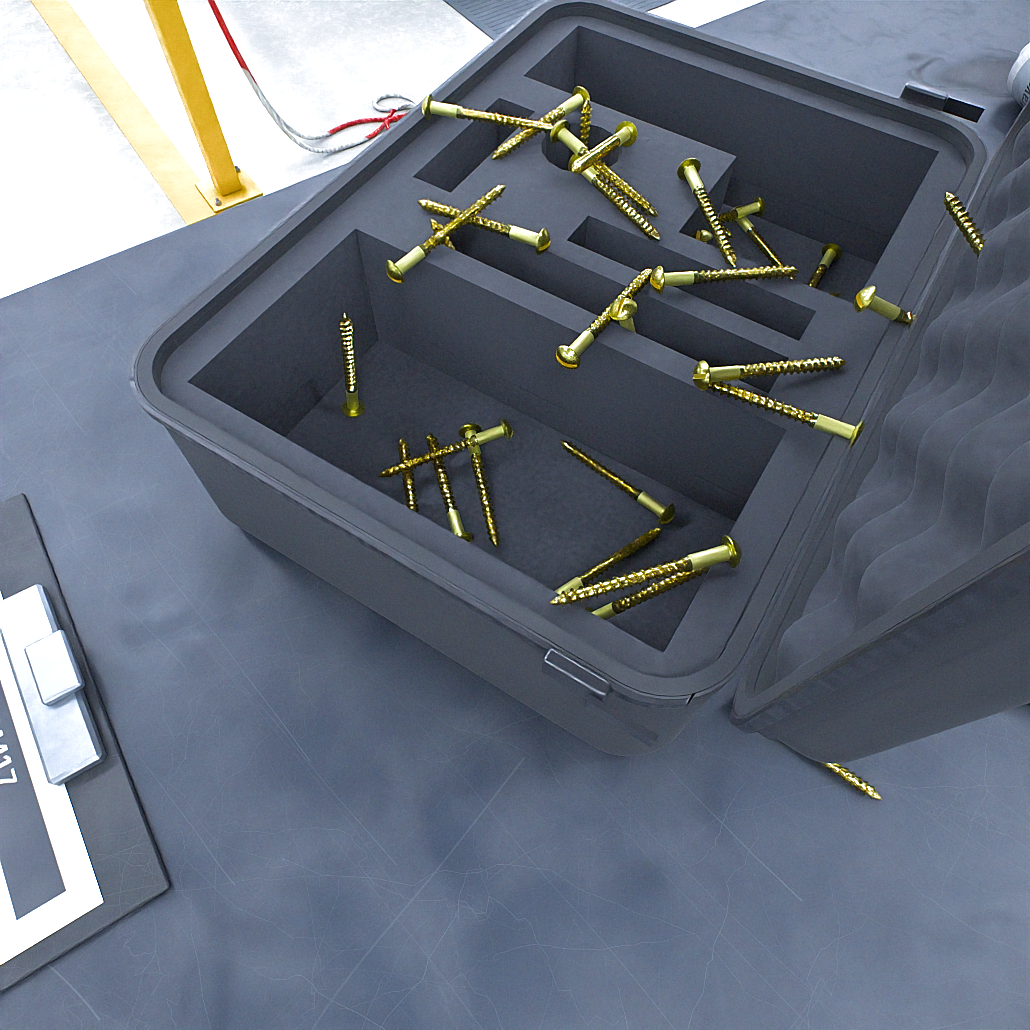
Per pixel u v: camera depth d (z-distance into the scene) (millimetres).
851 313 348
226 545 393
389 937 306
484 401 417
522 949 305
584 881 317
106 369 450
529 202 382
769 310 362
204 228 513
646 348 334
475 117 399
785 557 275
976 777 342
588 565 368
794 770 342
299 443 401
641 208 376
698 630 268
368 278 396
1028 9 679
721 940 308
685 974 301
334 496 284
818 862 323
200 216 1993
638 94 479
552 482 392
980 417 199
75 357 454
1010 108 602
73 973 297
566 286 375
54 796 327
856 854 325
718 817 331
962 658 140
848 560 222
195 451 320
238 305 342
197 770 337
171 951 302
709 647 265
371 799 332
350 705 353
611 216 378
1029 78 571
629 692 249
